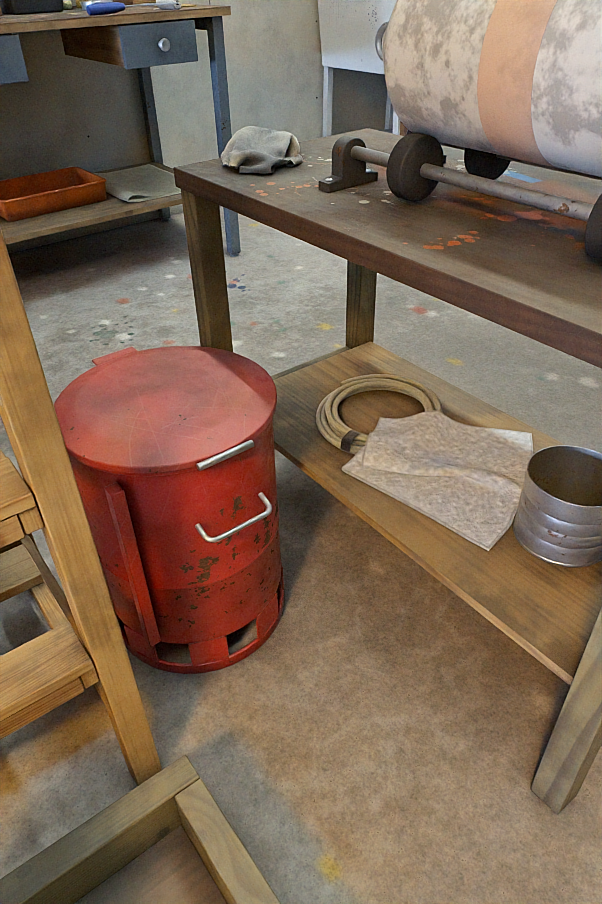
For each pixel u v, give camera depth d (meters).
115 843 0.757
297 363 1.854
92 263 2.519
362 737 0.962
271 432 0.923
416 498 1.003
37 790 0.914
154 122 2.664
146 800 0.781
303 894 0.803
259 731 0.974
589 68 0.570
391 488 1.024
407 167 0.779
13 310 0.492
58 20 1.797
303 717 0.990
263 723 0.984
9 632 1.133
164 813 0.792
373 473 1.055
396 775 0.916
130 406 0.869
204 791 0.788
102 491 0.846
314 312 2.116
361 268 1.306
